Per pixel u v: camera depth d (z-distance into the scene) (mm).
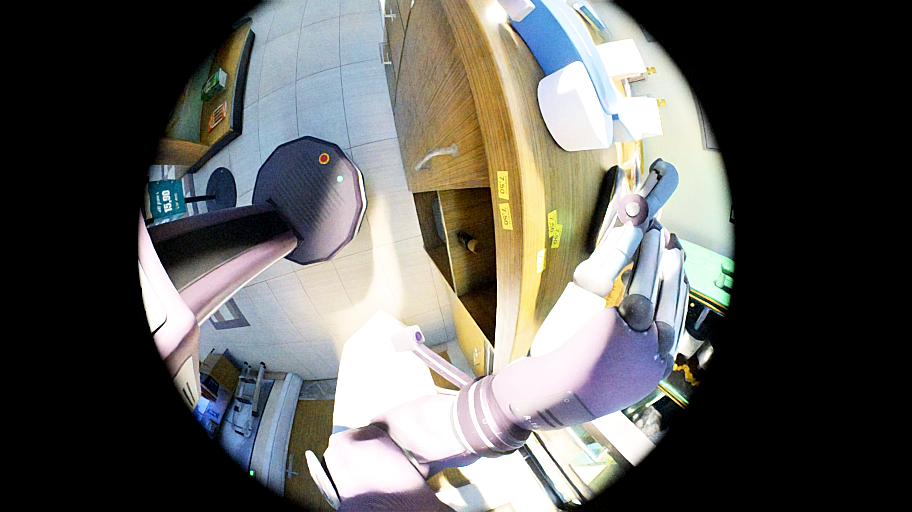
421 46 166
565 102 61
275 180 484
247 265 271
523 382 59
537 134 88
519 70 70
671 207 141
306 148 496
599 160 119
